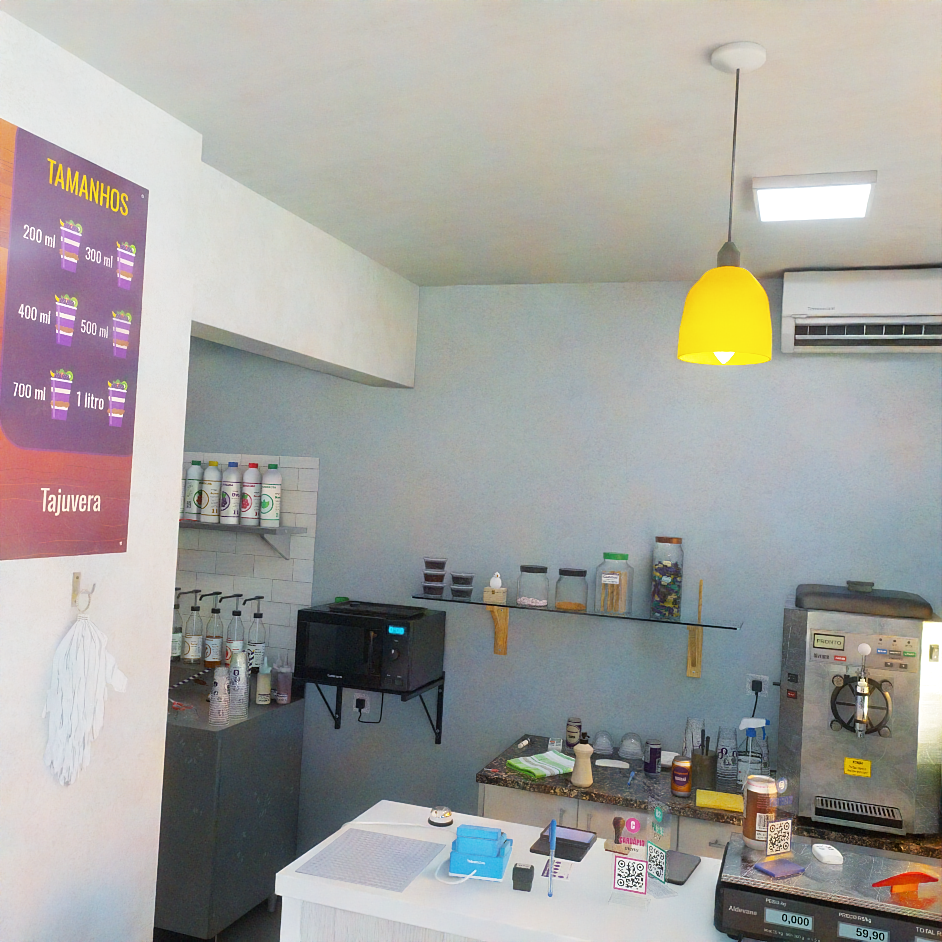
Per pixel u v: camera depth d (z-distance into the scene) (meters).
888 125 2.075
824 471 3.438
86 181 1.989
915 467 3.338
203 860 3.508
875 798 2.797
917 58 1.763
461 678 3.872
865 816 2.689
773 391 3.508
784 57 1.787
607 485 3.701
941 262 3.176
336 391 4.116
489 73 1.923
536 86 1.973
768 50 1.763
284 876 1.778
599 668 3.684
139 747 2.237
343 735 4.040
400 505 3.993
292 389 4.189
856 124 2.079
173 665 4.147
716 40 1.735
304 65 1.934
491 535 3.853
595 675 3.688
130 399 2.147
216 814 3.514
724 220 2.836
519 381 3.839
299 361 3.310
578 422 3.750
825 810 2.724
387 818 2.110
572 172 2.486
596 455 3.721
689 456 3.601
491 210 2.862
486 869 1.797
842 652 2.839
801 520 3.457
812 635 2.869
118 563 2.140
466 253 3.401
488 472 3.868
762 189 2.444
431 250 3.386
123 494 2.139
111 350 2.082
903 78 1.847
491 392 3.877
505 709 3.804
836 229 2.866
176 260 2.286
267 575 4.192
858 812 2.792
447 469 3.928
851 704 2.799
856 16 1.625
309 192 2.783
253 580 4.215
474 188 2.662
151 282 2.204
